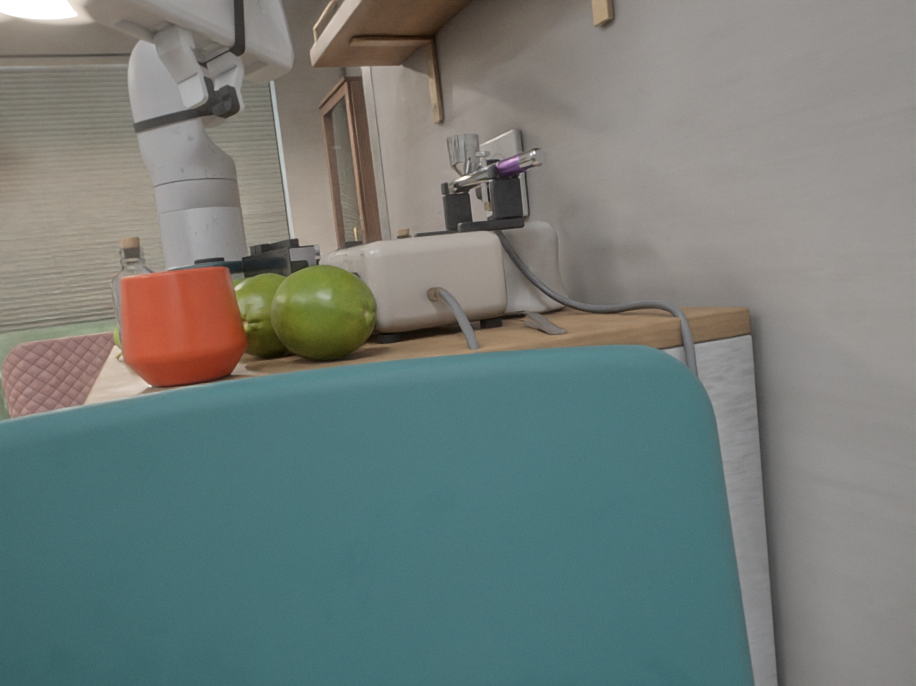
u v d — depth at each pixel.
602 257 0.672
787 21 0.459
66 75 4.403
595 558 0.305
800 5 0.449
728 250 0.531
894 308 0.421
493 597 0.299
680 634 0.307
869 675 0.472
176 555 0.268
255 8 0.601
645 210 0.608
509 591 0.300
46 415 0.258
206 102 0.529
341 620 0.287
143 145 0.871
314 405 0.290
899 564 0.442
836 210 0.446
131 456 0.265
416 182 1.062
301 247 0.650
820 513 0.489
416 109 1.024
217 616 0.272
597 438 0.307
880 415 0.439
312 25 4.825
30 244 4.383
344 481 0.291
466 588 0.298
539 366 0.306
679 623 0.307
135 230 4.573
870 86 0.415
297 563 0.284
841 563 0.480
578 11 0.653
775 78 0.473
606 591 0.305
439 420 0.299
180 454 0.272
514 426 0.303
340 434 0.292
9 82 4.307
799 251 0.475
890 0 0.398
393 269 0.534
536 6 0.713
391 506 0.294
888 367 0.430
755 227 0.505
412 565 0.295
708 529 0.311
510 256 0.629
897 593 0.446
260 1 0.607
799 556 0.511
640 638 0.305
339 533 0.289
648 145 0.593
